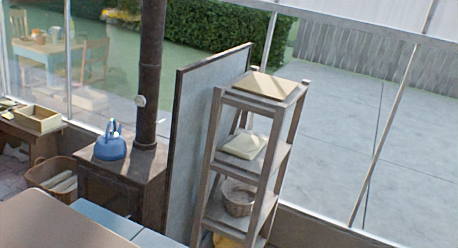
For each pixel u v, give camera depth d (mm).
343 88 6711
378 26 1871
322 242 2454
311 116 5137
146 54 1894
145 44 1874
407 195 3575
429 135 5195
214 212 2080
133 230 762
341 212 3139
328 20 1959
